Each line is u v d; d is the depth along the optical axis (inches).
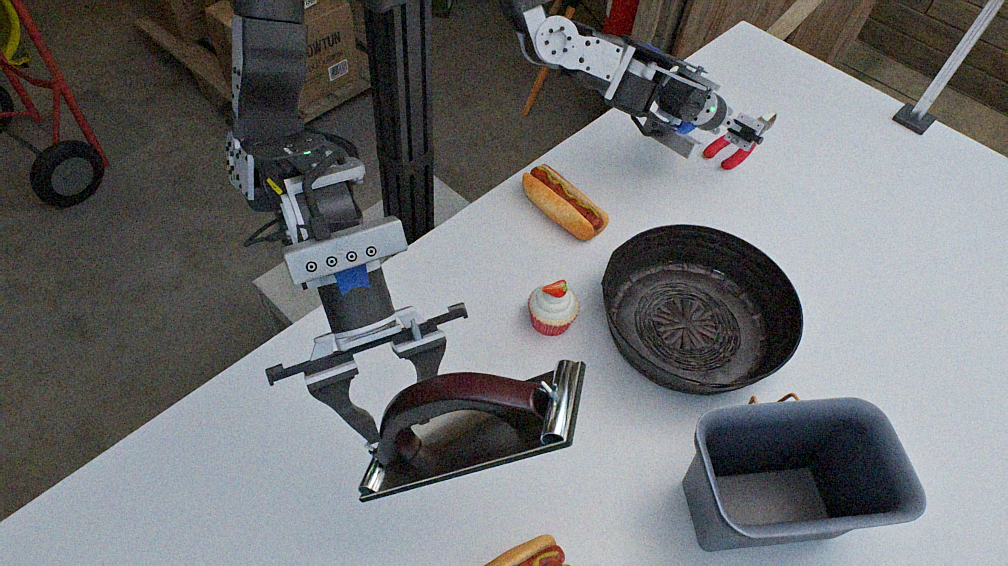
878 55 107.14
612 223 40.49
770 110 48.40
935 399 34.51
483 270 37.61
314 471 29.98
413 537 28.54
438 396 20.42
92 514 28.18
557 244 39.17
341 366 21.56
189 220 76.22
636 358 31.74
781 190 43.32
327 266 19.39
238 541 27.94
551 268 38.04
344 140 27.57
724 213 41.68
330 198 20.93
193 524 28.23
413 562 27.93
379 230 19.68
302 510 28.90
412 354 22.07
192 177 80.33
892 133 47.77
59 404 61.72
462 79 95.58
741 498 30.43
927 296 38.71
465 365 33.83
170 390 63.35
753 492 30.64
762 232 40.91
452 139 87.66
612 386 33.67
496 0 108.95
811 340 36.24
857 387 34.63
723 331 35.24
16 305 67.83
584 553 28.63
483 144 87.48
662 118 46.96
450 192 56.00
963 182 45.07
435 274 37.21
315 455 30.44
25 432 59.87
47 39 94.74
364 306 21.33
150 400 62.60
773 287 35.32
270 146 23.77
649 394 33.54
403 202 41.34
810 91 50.17
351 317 21.29
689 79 36.28
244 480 29.52
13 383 62.65
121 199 77.44
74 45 94.31
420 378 22.87
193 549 27.63
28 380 62.94
